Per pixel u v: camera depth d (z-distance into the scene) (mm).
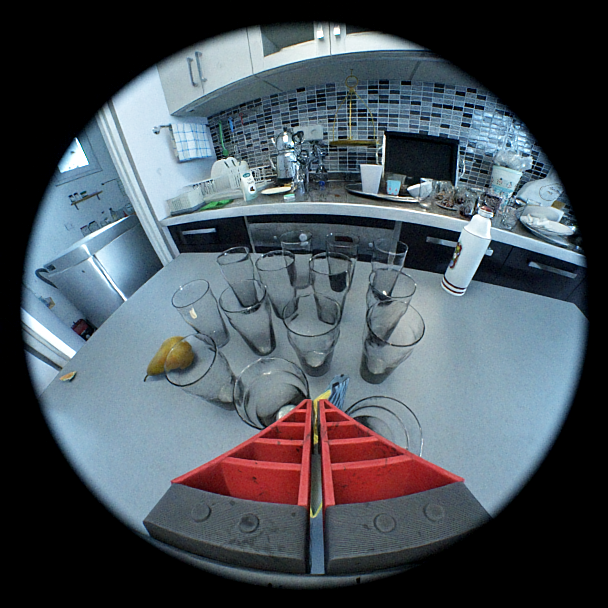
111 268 894
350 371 335
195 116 777
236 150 977
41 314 477
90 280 794
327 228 662
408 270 552
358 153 859
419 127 650
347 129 778
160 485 188
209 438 255
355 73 505
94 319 1048
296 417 80
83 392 297
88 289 829
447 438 217
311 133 820
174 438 250
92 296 872
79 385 310
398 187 547
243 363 366
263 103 756
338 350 372
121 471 190
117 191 1574
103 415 263
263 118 825
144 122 537
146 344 415
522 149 483
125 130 478
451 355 325
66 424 229
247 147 981
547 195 476
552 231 327
